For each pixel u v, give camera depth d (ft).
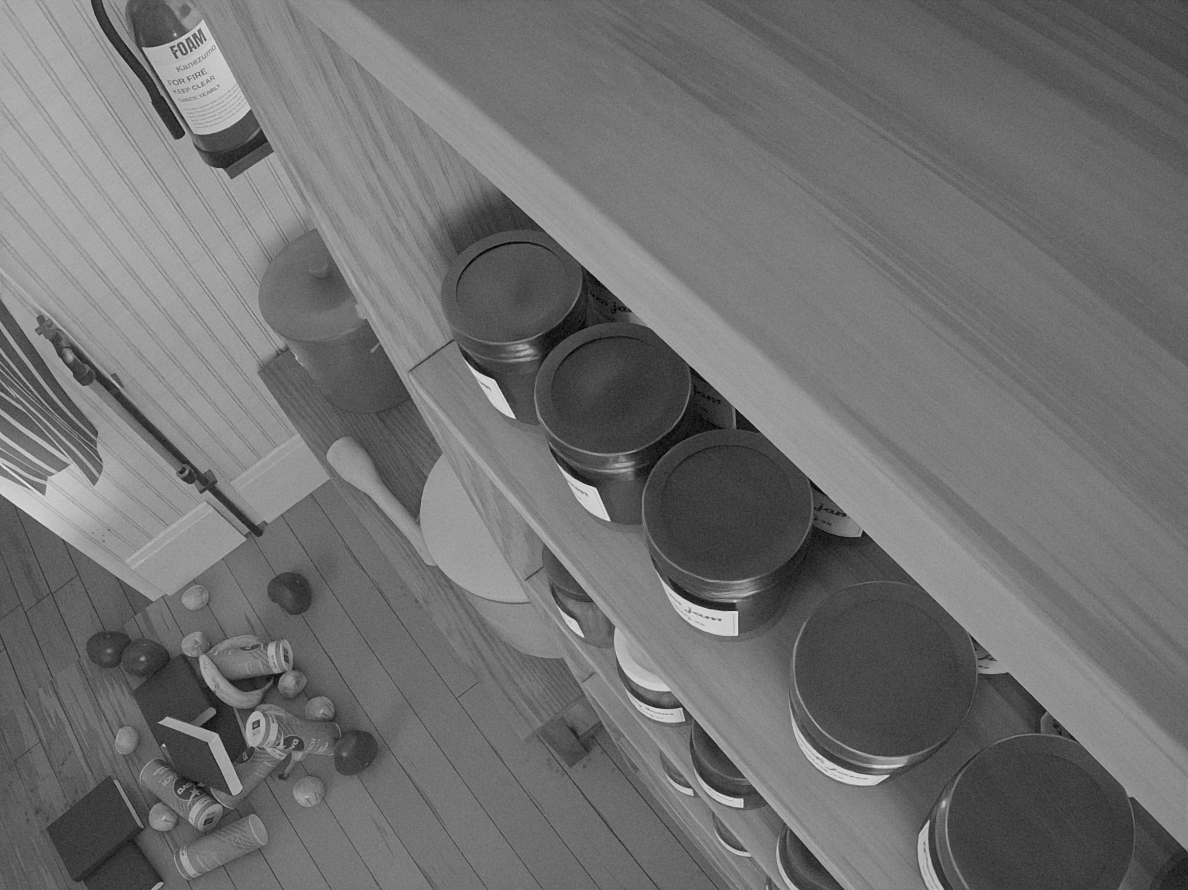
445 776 6.079
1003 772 1.120
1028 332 0.461
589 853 5.726
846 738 1.168
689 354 0.547
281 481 6.933
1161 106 0.520
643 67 0.589
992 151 0.519
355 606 6.741
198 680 6.477
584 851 5.736
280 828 6.047
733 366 0.504
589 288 1.744
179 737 5.897
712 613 1.408
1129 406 0.434
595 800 5.878
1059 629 0.391
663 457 1.392
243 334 5.844
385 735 6.263
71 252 4.690
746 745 1.492
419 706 6.328
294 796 6.025
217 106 4.192
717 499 1.351
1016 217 0.495
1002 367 0.454
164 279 5.191
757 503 1.342
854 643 1.228
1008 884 1.057
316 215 1.528
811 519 1.315
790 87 0.564
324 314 4.987
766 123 0.551
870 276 0.490
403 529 5.186
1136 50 0.544
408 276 1.753
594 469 1.453
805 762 1.465
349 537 7.011
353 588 6.810
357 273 1.668
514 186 0.616
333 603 6.776
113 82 4.229
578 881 5.653
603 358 1.493
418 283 1.782
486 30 0.631
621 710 3.839
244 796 6.061
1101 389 0.440
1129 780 0.404
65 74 4.046
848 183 0.521
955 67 0.555
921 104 0.543
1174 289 0.460
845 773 1.289
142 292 5.151
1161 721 0.365
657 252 0.516
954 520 0.421
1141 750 0.379
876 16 0.586
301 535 7.076
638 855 5.680
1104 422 0.432
